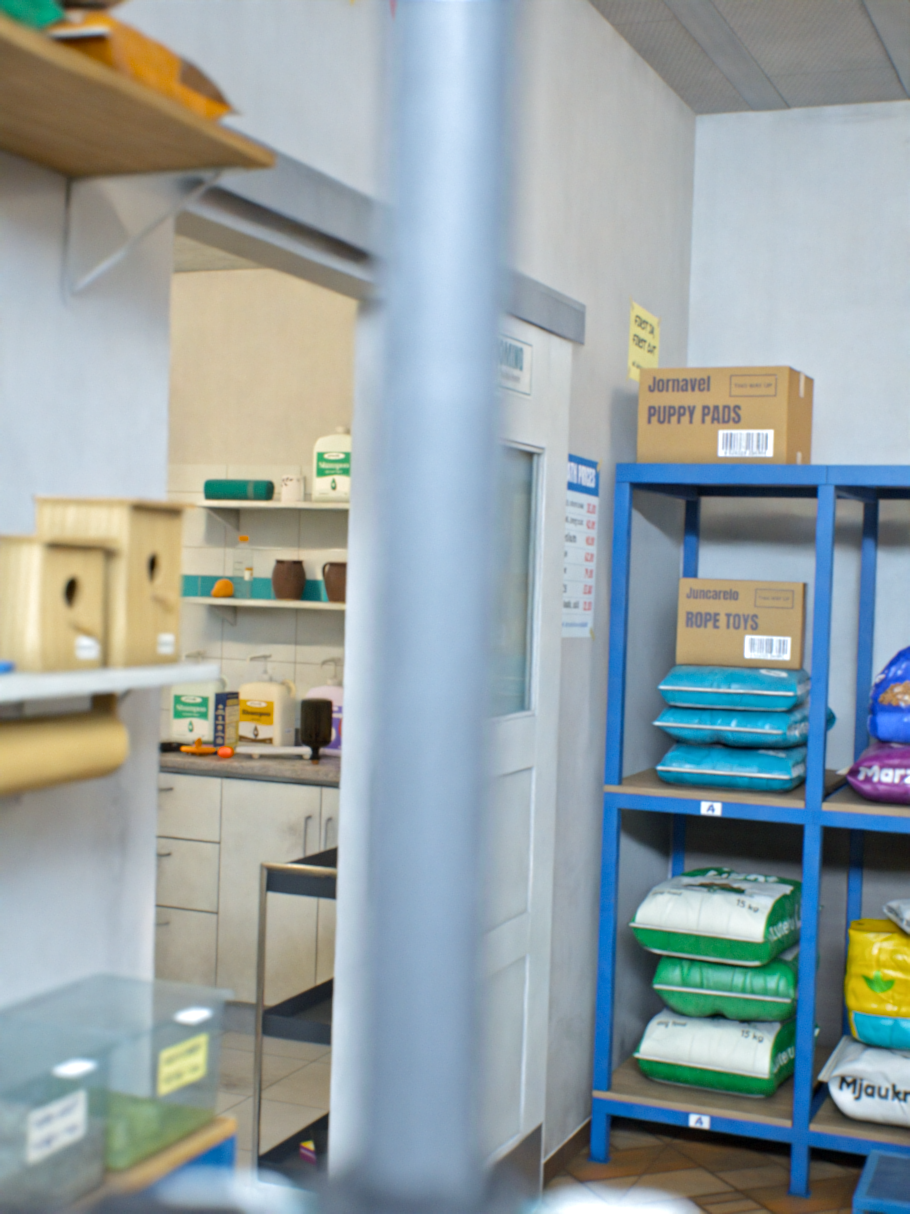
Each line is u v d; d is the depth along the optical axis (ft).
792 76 15.769
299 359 19.729
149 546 6.933
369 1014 2.097
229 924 18.128
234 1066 17.126
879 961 14.064
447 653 2.041
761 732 14.414
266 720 19.251
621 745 14.628
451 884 2.061
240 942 18.080
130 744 8.058
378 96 10.283
